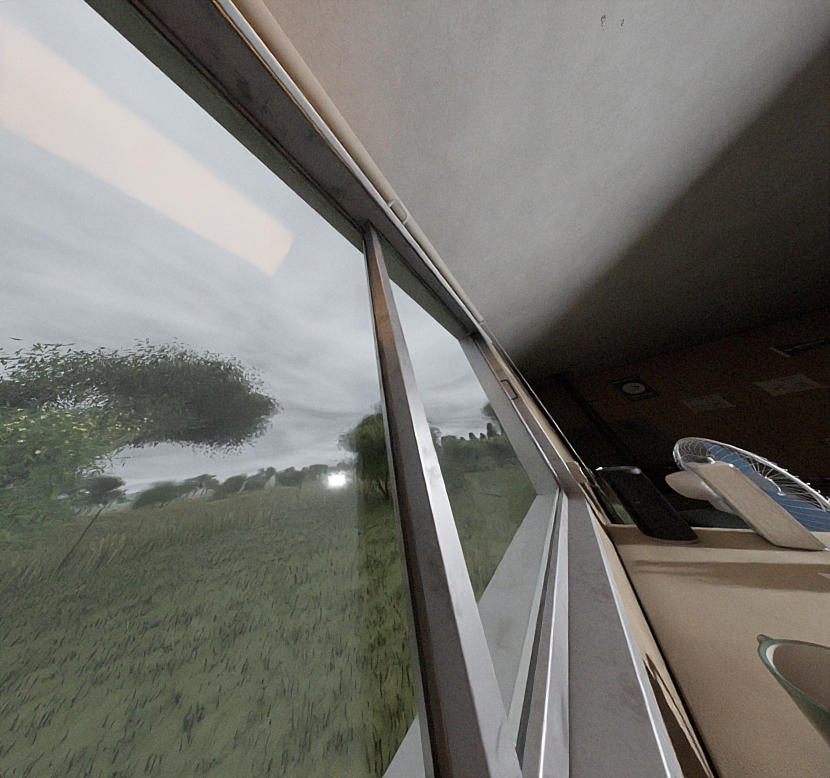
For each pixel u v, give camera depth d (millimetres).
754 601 273
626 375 2739
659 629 254
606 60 503
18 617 2017
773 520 380
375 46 445
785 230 1061
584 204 806
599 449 2604
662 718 130
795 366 1976
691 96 578
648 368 2629
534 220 837
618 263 1112
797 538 361
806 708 126
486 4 420
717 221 957
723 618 256
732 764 148
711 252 1131
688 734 153
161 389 6889
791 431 1866
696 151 697
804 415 1856
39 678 1208
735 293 1546
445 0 410
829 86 597
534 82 518
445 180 677
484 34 450
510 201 761
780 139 699
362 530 3236
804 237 1123
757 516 392
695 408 2265
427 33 440
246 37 240
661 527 450
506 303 1290
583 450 2706
